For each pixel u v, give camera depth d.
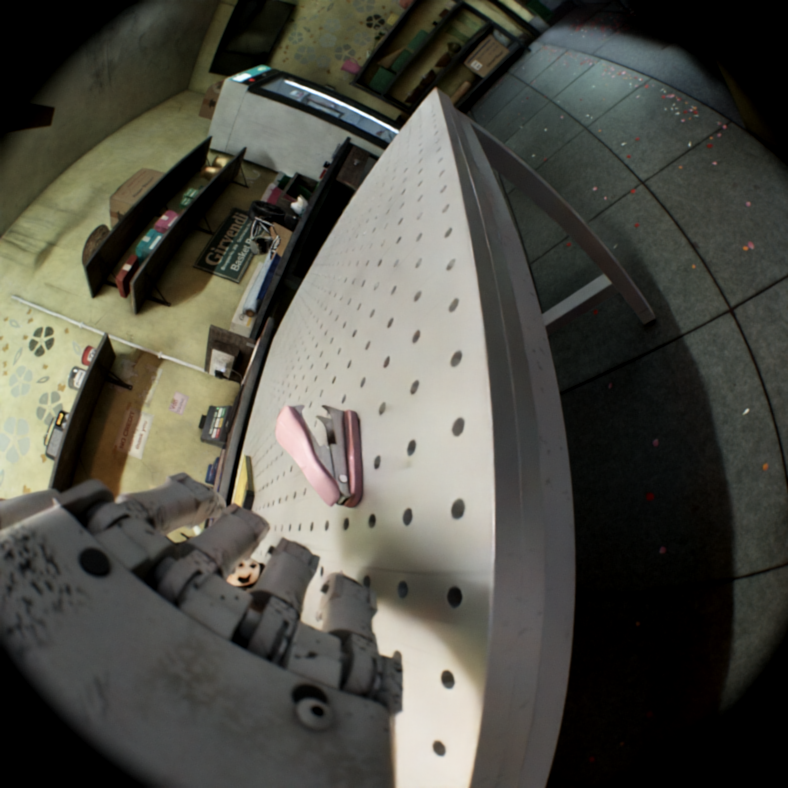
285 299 1.839
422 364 0.132
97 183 1.295
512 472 0.087
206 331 1.513
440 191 0.177
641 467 0.597
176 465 1.230
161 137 1.681
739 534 0.335
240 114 1.650
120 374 1.195
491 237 0.147
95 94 0.900
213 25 1.380
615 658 0.443
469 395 0.101
